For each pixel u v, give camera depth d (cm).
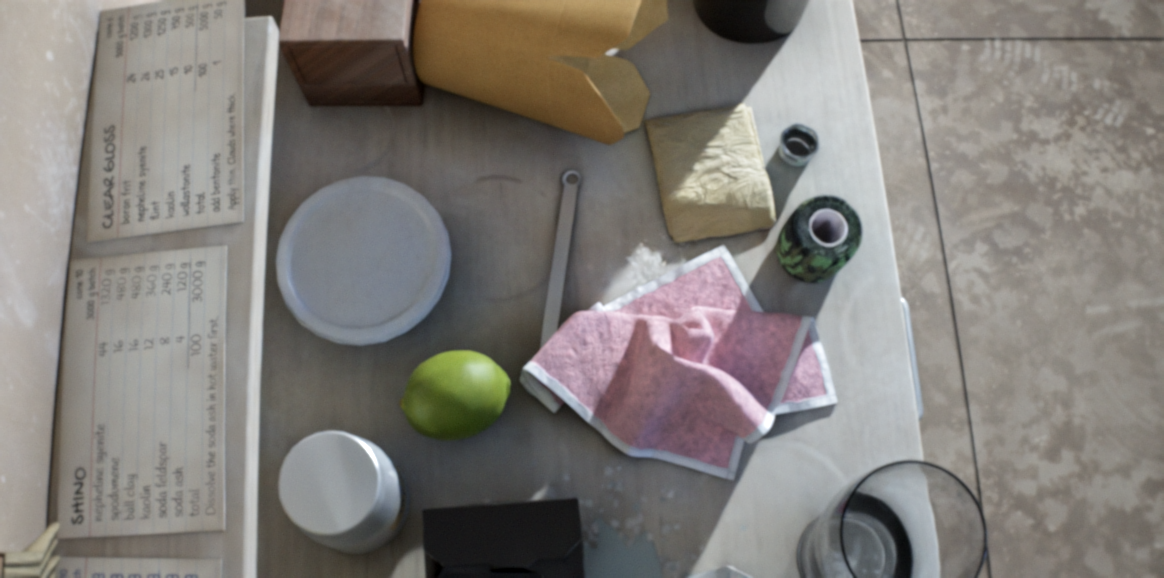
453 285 75.4
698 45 81.1
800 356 72.9
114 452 43.5
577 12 69.4
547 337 72.8
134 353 44.9
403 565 69.4
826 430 71.9
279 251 71.1
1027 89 169.5
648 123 78.7
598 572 69.1
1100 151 166.0
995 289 158.9
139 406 44.1
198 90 48.8
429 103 79.8
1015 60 171.2
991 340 156.4
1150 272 159.5
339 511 61.7
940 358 155.7
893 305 74.6
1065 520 148.0
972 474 150.3
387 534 67.2
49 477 43.4
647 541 69.8
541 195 77.4
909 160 165.6
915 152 166.0
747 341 71.9
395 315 69.9
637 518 70.2
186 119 48.3
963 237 161.5
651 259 75.7
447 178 77.9
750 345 71.9
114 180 47.4
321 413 72.6
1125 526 147.5
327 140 79.0
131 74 49.1
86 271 46.1
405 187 72.5
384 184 72.5
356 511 61.7
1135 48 172.0
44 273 44.0
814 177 77.6
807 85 80.0
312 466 62.5
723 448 71.3
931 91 169.4
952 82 169.9
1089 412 152.8
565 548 58.4
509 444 71.9
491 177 77.8
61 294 45.6
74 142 47.4
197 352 44.9
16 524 40.2
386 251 71.2
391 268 70.8
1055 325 157.0
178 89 48.8
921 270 159.9
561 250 75.2
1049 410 153.0
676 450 71.2
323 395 73.0
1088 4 174.7
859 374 73.1
